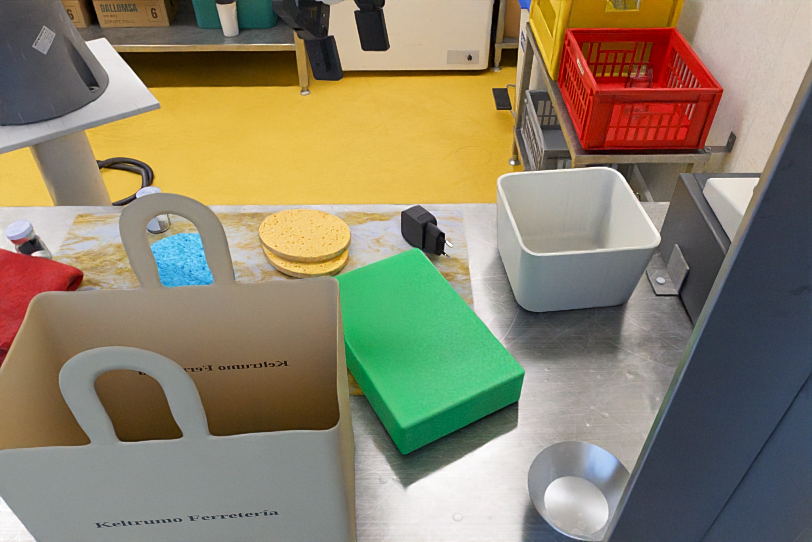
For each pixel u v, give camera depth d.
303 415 0.559
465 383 0.572
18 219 0.817
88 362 0.314
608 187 0.742
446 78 3.172
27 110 1.085
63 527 0.415
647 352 0.654
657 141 1.644
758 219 0.199
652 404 0.608
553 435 0.584
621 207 0.719
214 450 0.371
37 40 1.058
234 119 2.895
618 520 0.325
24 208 0.834
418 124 2.855
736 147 1.626
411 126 2.843
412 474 0.556
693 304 0.677
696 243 0.669
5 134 1.072
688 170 1.702
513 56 3.346
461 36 3.036
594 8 1.799
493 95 2.758
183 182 2.543
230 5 2.867
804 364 0.245
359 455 0.570
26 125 1.093
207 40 2.935
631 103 1.566
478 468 0.560
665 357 0.649
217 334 0.485
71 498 0.393
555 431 0.587
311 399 0.544
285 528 0.437
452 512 0.531
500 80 3.153
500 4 3.012
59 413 0.469
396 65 3.130
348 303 0.645
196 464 0.379
